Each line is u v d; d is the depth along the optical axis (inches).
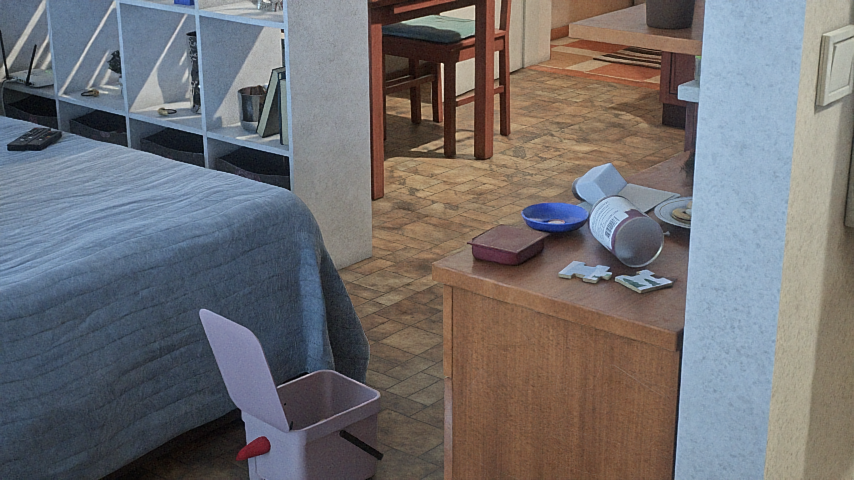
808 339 65.41
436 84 225.59
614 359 69.93
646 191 87.59
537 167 203.14
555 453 74.26
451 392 78.24
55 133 141.90
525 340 73.47
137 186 126.74
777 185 60.05
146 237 112.64
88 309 106.66
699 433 66.31
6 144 140.80
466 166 203.80
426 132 222.41
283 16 151.55
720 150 61.41
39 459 103.05
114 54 175.91
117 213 118.24
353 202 162.17
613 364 70.06
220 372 118.91
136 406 110.80
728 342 63.86
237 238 118.56
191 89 167.79
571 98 244.17
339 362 130.49
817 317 65.73
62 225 115.92
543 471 75.18
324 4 151.04
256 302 120.92
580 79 258.55
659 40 63.03
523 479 76.32
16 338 101.63
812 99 59.63
